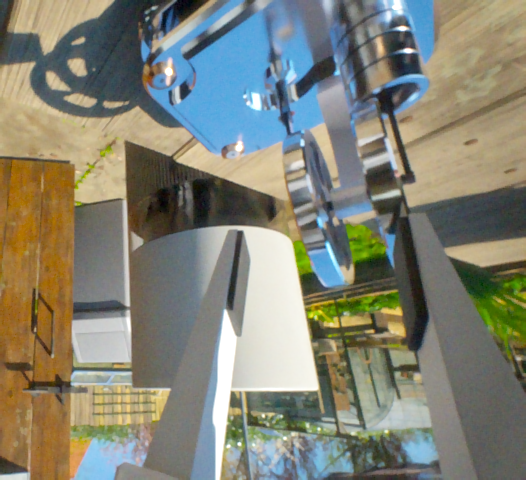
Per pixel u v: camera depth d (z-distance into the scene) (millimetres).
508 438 59
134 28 181
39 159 1577
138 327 473
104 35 185
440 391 72
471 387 65
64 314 1364
